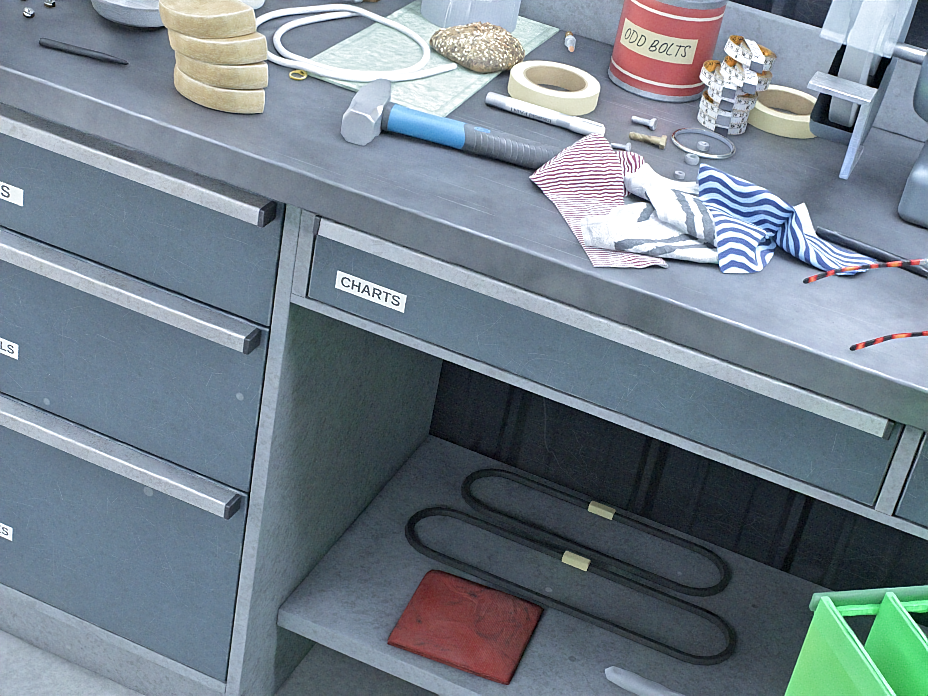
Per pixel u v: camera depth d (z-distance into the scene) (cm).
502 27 215.7
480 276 171.3
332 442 217.4
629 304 164.9
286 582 219.6
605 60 216.5
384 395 231.8
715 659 225.1
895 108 210.1
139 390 200.7
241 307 189.0
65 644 231.0
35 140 186.6
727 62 201.9
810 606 110.3
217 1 180.0
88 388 203.9
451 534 240.0
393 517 241.1
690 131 200.2
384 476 245.8
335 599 223.5
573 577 236.3
